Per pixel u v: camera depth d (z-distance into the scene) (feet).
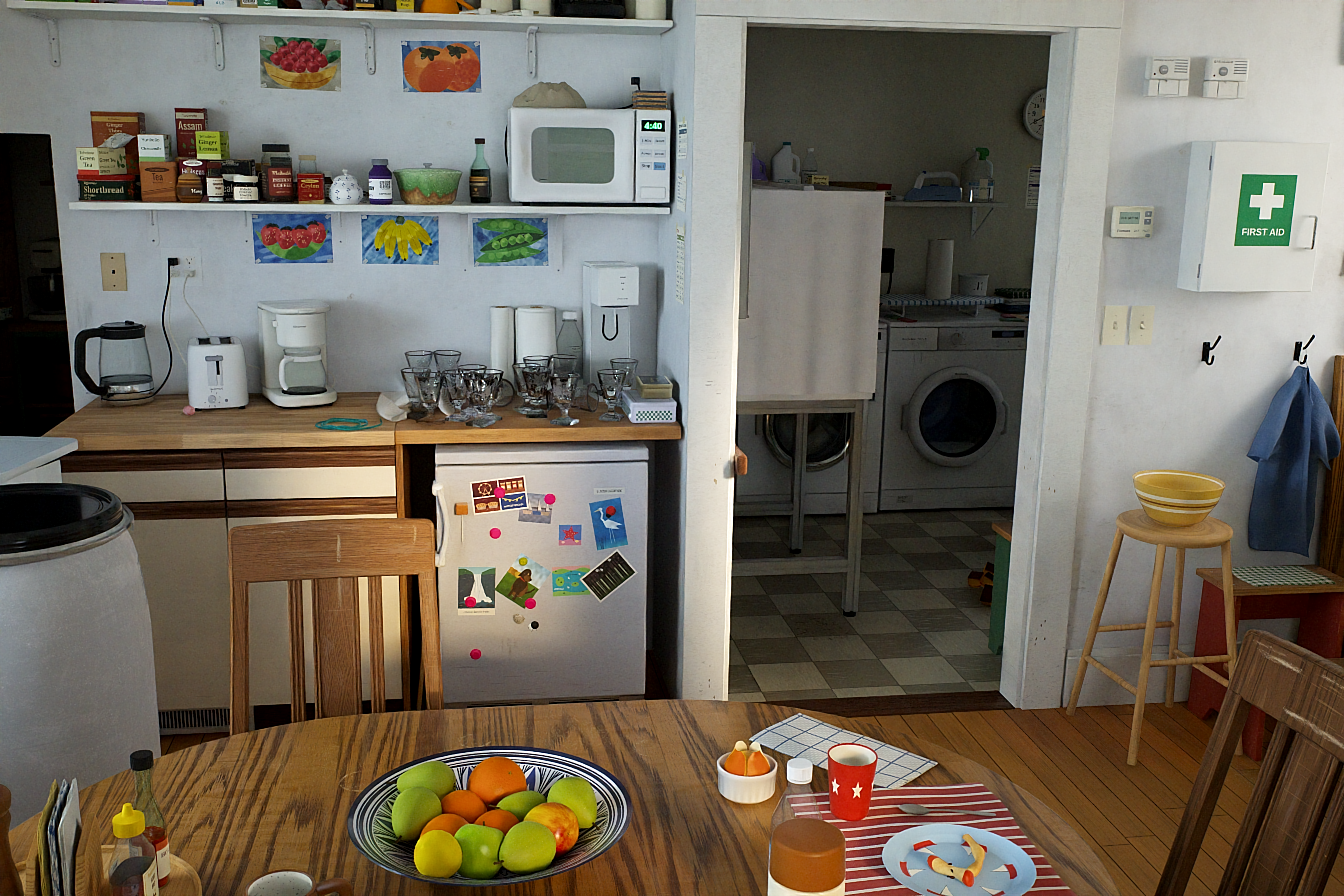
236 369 12.612
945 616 16.068
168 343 13.206
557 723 7.194
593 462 12.262
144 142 12.203
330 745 6.884
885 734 7.118
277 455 11.814
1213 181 12.051
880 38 20.974
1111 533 13.168
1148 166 12.354
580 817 5.784
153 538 11.834
